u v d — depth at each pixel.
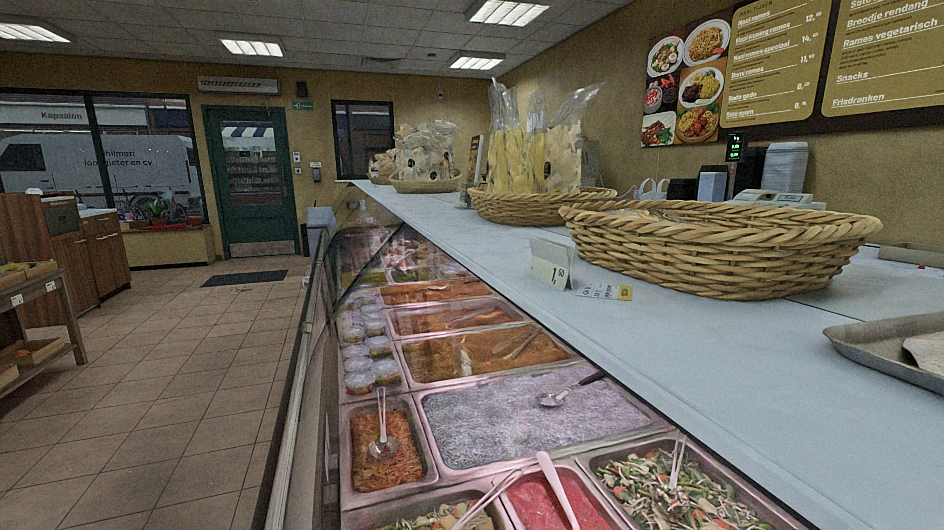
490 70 6.208
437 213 1.117
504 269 0.493
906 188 2.002
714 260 0.356
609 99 4.067
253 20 4.031
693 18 3.070
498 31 4.438
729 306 0.355
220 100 5.708
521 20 3.938
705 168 2.860
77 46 4.797
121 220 5.578
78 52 5.036
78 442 2.034
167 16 3.902
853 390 0.221
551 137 0.916
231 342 3.200
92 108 5.332
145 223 5.655
